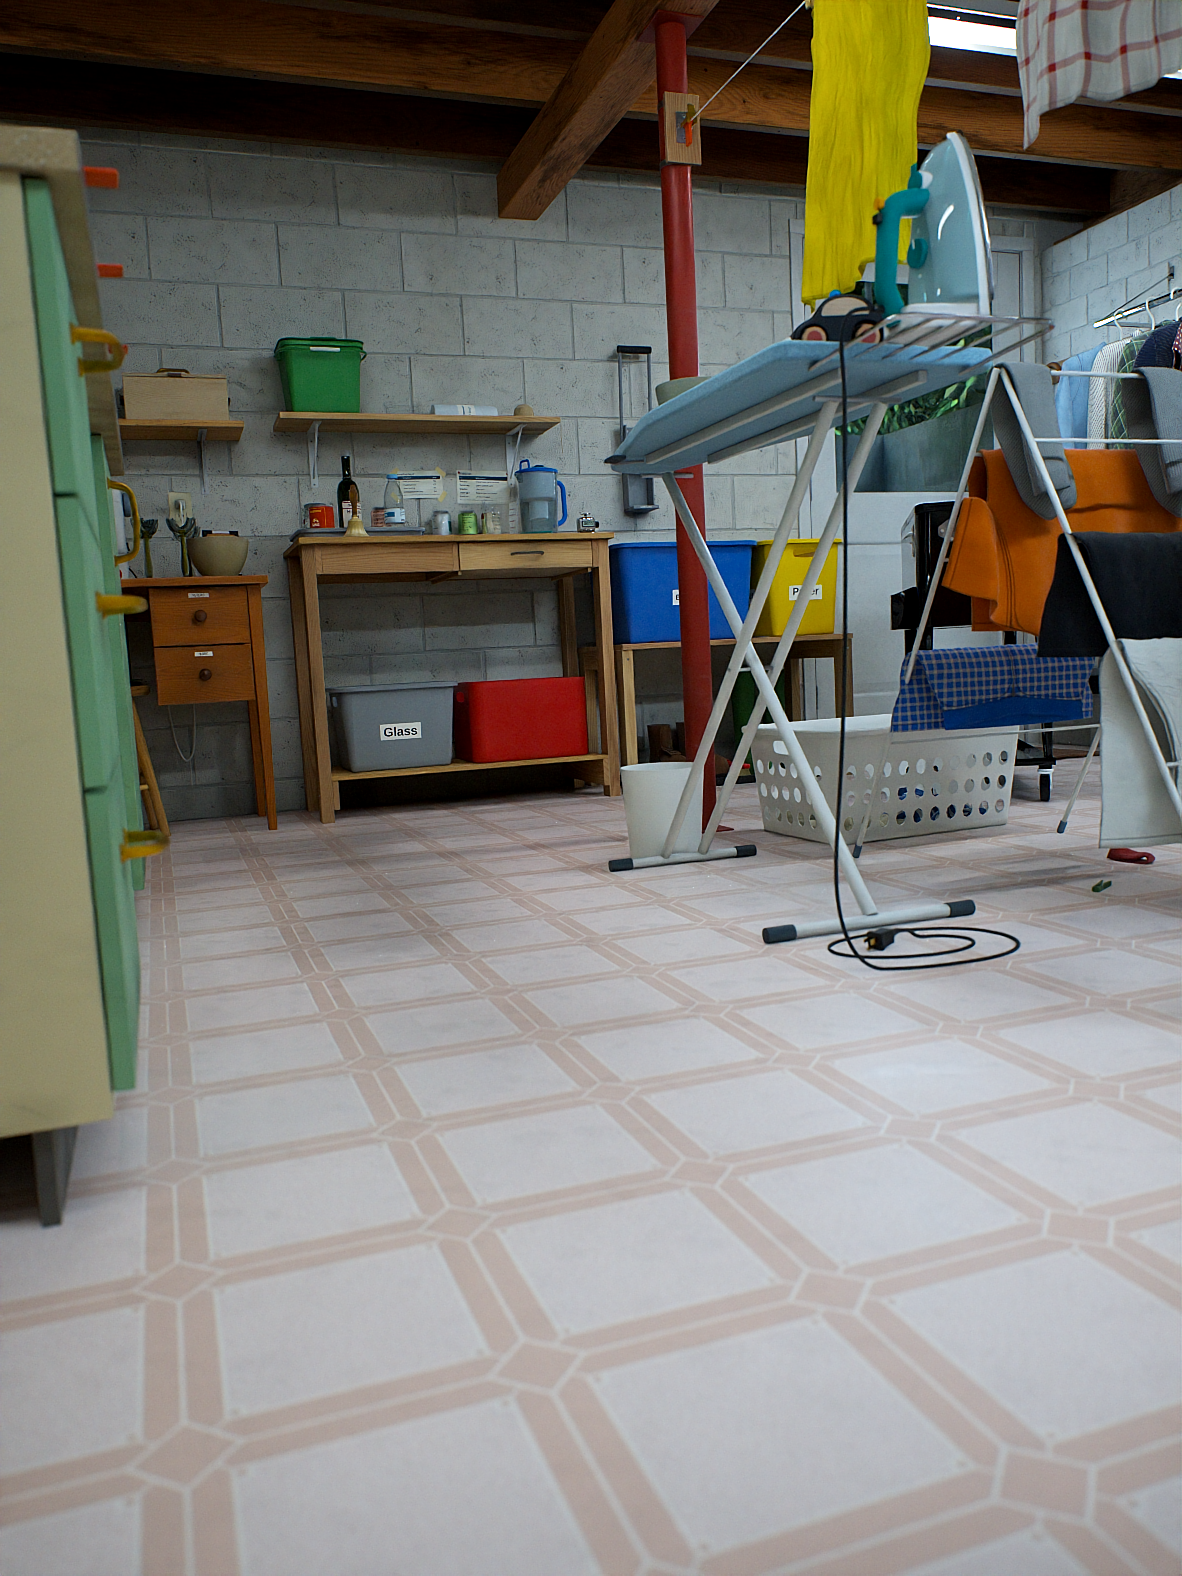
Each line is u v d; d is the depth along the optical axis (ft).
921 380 5.981
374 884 8.519
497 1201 3.408
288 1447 2.374
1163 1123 3.702
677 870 8.440
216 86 11.998
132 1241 3.282
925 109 13.183
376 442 13.284
